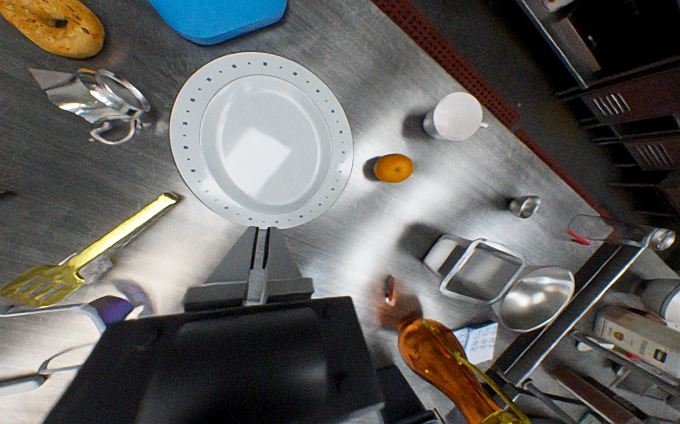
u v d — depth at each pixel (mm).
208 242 343
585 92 1339
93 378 56
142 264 326
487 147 436
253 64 278
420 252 460
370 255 429
